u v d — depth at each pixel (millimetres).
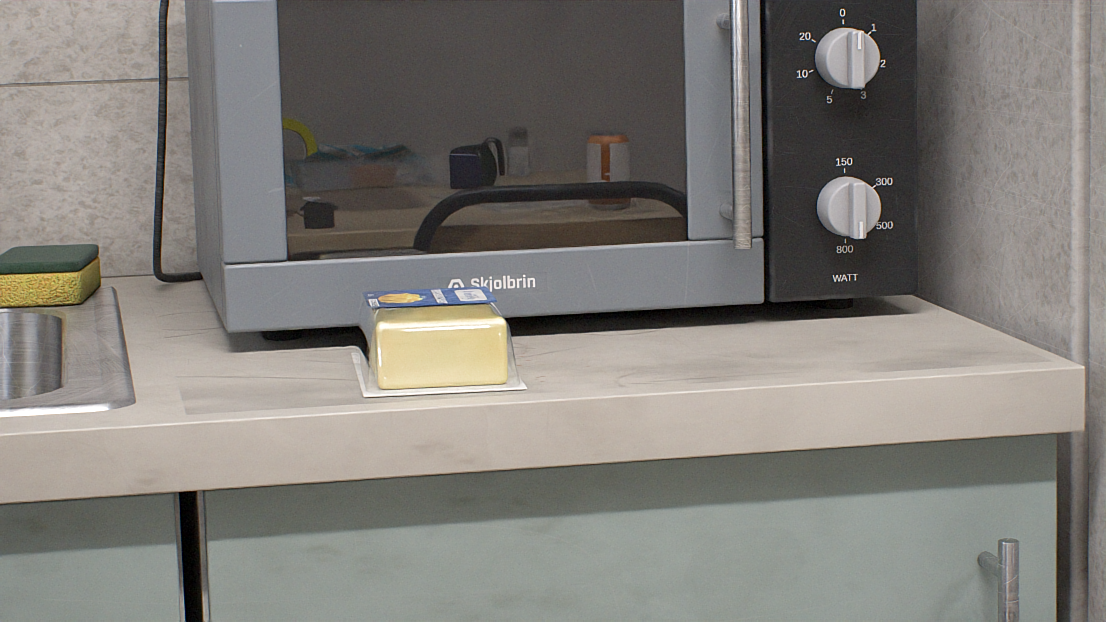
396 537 1416
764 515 1456
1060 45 1520
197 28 1709
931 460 1471
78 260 1792
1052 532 1492
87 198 1944
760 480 1453
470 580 1428
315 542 1408
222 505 1395
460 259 1595
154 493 1388
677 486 1444
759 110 1618
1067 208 1523
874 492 1467
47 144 1933
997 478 1480
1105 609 1500
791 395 1428
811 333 1602
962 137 1695
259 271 1572
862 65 1593
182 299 1828
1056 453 1486
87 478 1359
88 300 1819
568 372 1485
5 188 1931
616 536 1441
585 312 1616
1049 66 1539
